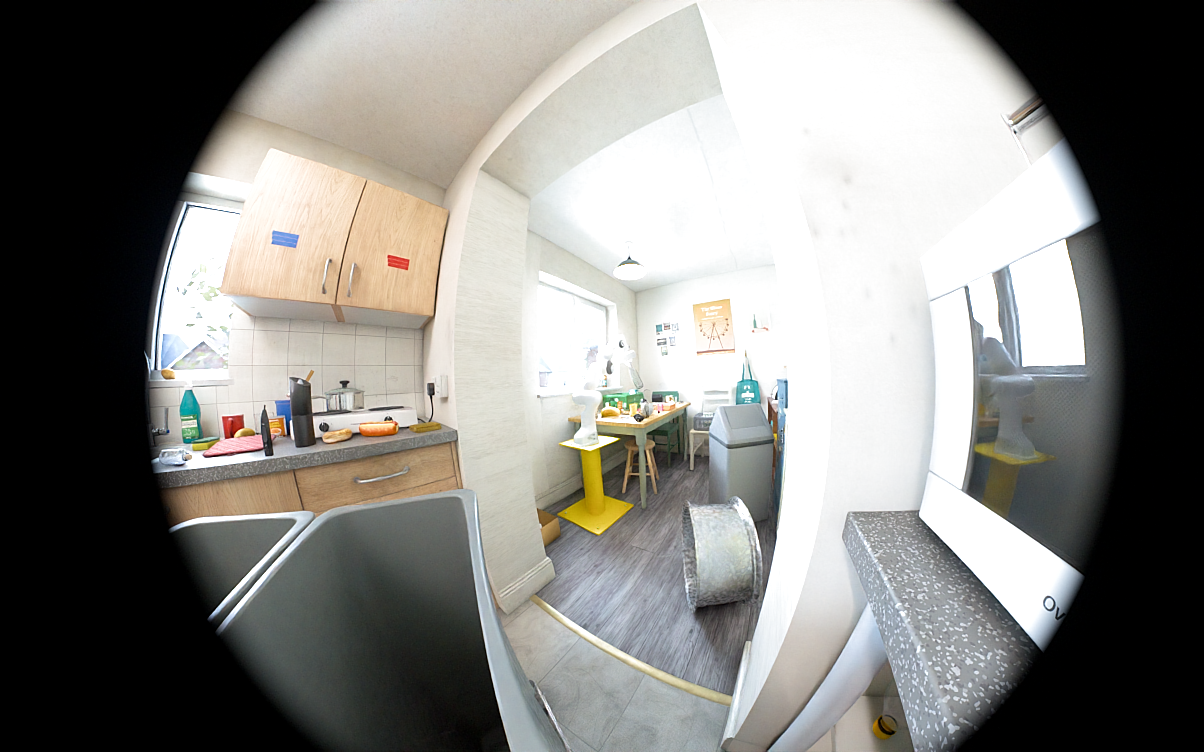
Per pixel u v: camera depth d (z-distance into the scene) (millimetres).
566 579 937
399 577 218
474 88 477
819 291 198
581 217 1545
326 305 445
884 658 80
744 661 407
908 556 92
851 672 96
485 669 257
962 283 73
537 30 325
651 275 2708
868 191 149
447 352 719
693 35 277
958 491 76
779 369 2337
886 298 156
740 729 192
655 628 661
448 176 892
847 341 181
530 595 796
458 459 701
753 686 244
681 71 390
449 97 473
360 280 534
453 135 659
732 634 586
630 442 2103
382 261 598
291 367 423
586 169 1085
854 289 173
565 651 547
